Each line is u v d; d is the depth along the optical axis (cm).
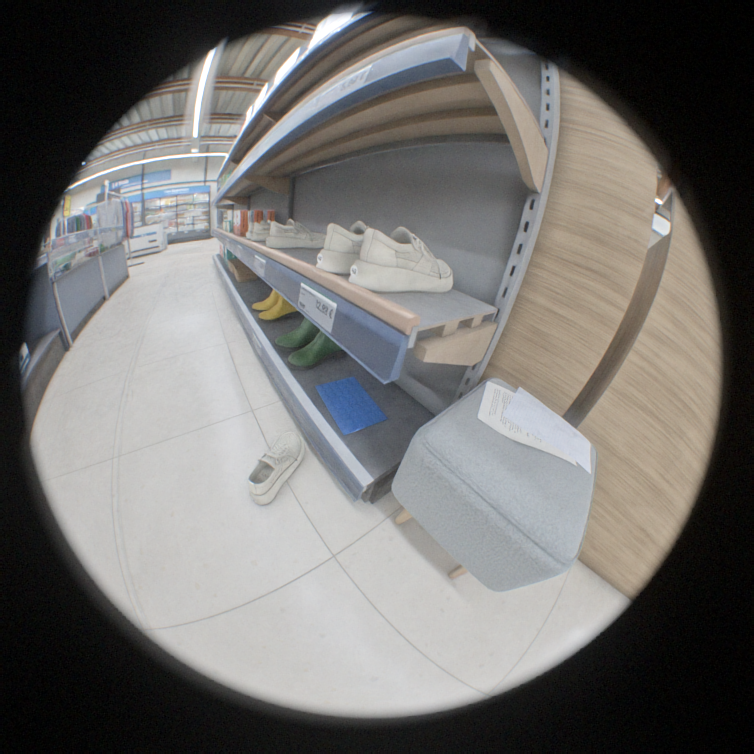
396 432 65.3
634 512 27.9
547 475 26.4
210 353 105.6
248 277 168.2
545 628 24.5
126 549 26.7
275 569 39.7
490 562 25.5
